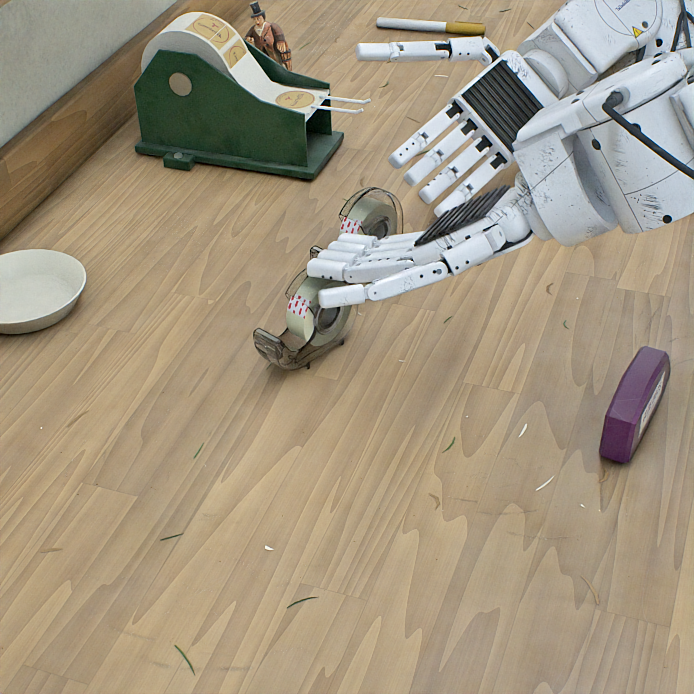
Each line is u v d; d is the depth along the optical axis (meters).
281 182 1.156
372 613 0.730
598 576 0.747
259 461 0.842
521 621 0.721
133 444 0.861
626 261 1.026
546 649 0.704
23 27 1.092
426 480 0.821
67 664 0.707
